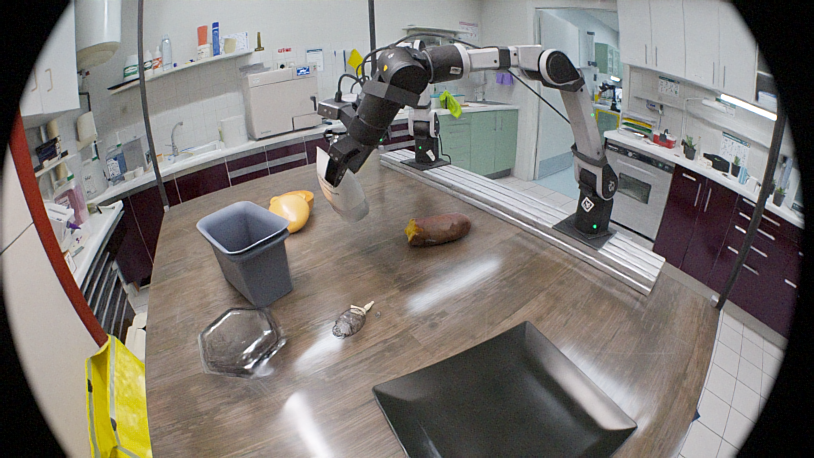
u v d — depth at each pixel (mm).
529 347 424
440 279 605
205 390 368
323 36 2393
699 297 453
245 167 2033
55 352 362
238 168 2005
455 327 493
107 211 1123
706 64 1126
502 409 344
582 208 619
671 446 220
